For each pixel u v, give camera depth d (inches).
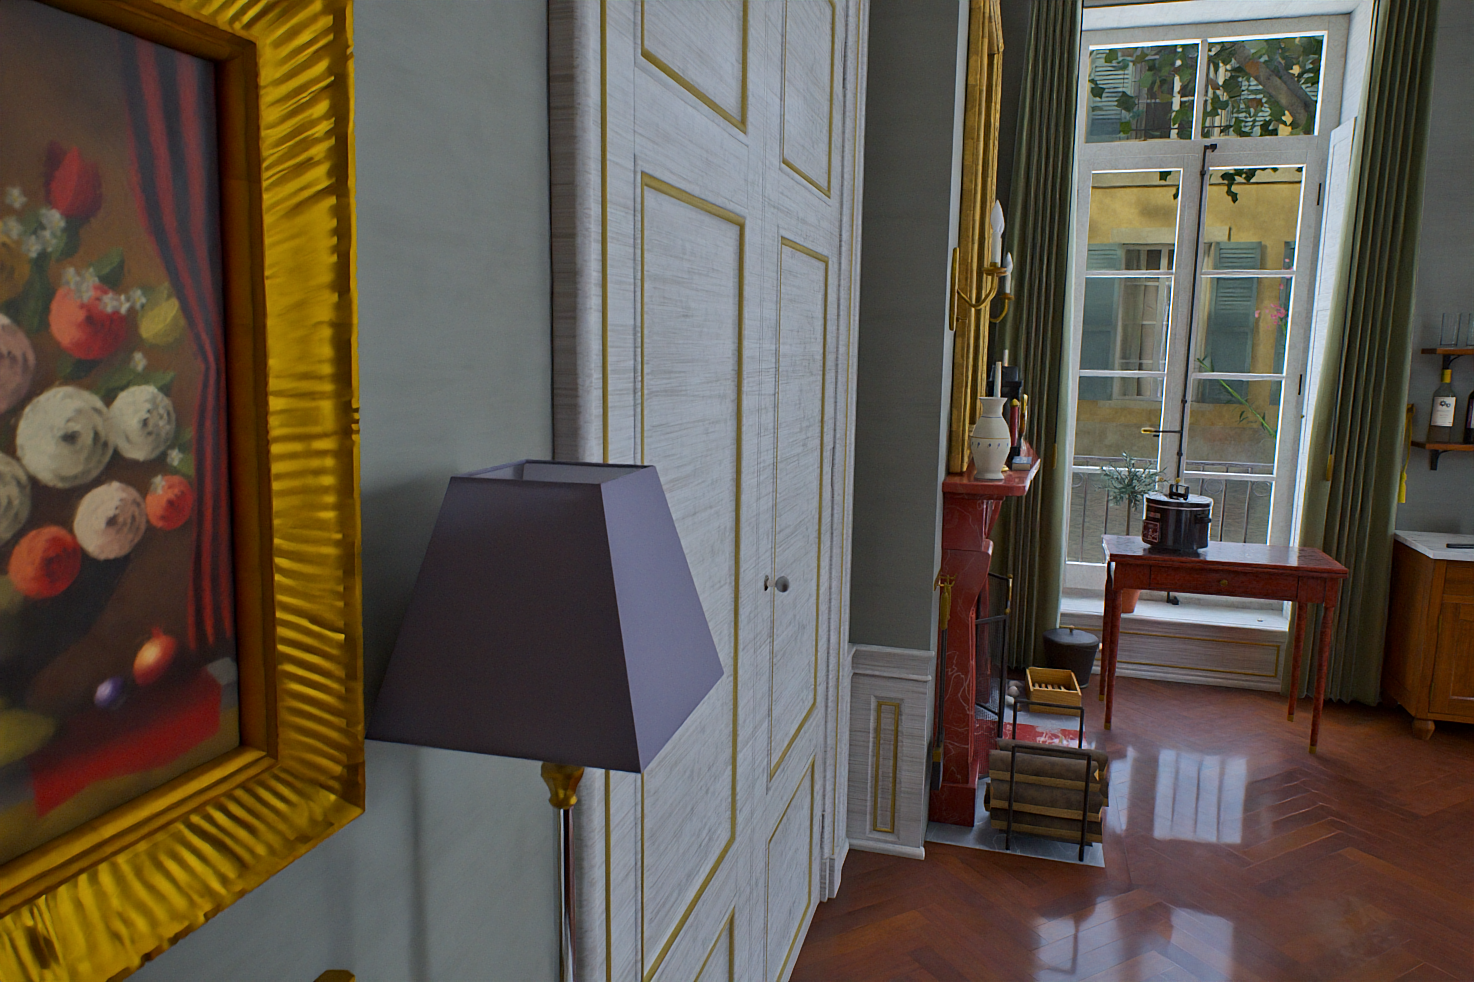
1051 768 122.35
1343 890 114.04
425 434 32.58
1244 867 118.81
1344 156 166.44
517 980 41.07
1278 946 103.06
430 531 33.17
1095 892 112.78
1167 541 157.48
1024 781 123.10
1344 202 164.80
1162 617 185.56
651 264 51.56
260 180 23.01
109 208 20.01
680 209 55.63
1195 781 142.43
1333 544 170.47
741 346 67.60
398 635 29.71
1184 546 156.61
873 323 113.01
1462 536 166.45
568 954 33.81
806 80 82.37
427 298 32.26
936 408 112.38
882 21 108.15
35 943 19.09
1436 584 154.68
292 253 24.08
